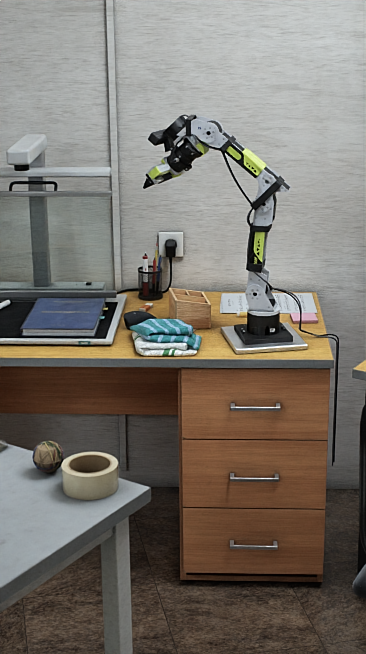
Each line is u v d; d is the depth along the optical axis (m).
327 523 3.591
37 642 2.973
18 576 1.700
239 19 3.328
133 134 3.457
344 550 3.425
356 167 3.459
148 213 3.538
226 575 3.235
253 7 3.315
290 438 3.059
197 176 3.491
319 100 3.397
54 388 3.681
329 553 3.408
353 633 2.999
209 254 3.573
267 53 3.357
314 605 3.132
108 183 3.512
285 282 3.593
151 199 3.522
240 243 3.557
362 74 3.365
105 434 3.800
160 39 3.358
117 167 3.479
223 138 2.931
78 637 2.994
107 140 3.467
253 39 3.346
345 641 2.964
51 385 3.678
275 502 3.126
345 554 3.401
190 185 3.502
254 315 3.058
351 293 3.595
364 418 2.201
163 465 3.829
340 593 3.190
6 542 1.799
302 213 3.515
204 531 3.167
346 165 3.459
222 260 3.578
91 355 3.014
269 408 2.994
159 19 3.339
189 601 3.158
